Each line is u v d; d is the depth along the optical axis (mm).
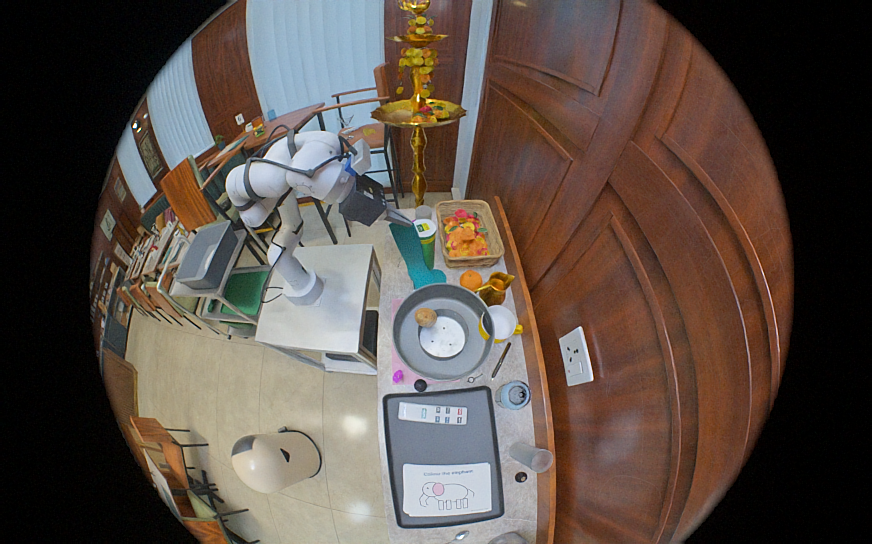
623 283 282
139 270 732
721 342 87
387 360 568
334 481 943
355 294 781
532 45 345
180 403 835
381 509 876
